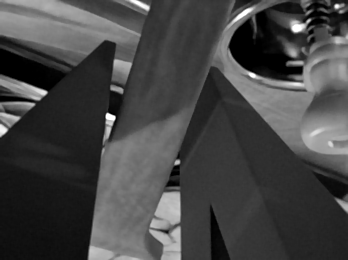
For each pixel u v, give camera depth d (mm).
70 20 468
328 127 254
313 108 260
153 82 84
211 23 75
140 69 82
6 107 544
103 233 129
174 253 831
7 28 448
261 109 589
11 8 454
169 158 96
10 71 514
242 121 92
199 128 100
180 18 75
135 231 123
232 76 539
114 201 113
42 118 79
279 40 392
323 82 268
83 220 68
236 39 371
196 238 96
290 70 390
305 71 330
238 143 89
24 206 67
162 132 92
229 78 542
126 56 483
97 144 79
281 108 588
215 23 75
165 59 80
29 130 76
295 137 640
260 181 83
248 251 82
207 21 75
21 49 495
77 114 82
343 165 702
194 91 84
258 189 82
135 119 91
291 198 82
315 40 338
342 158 686
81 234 67
